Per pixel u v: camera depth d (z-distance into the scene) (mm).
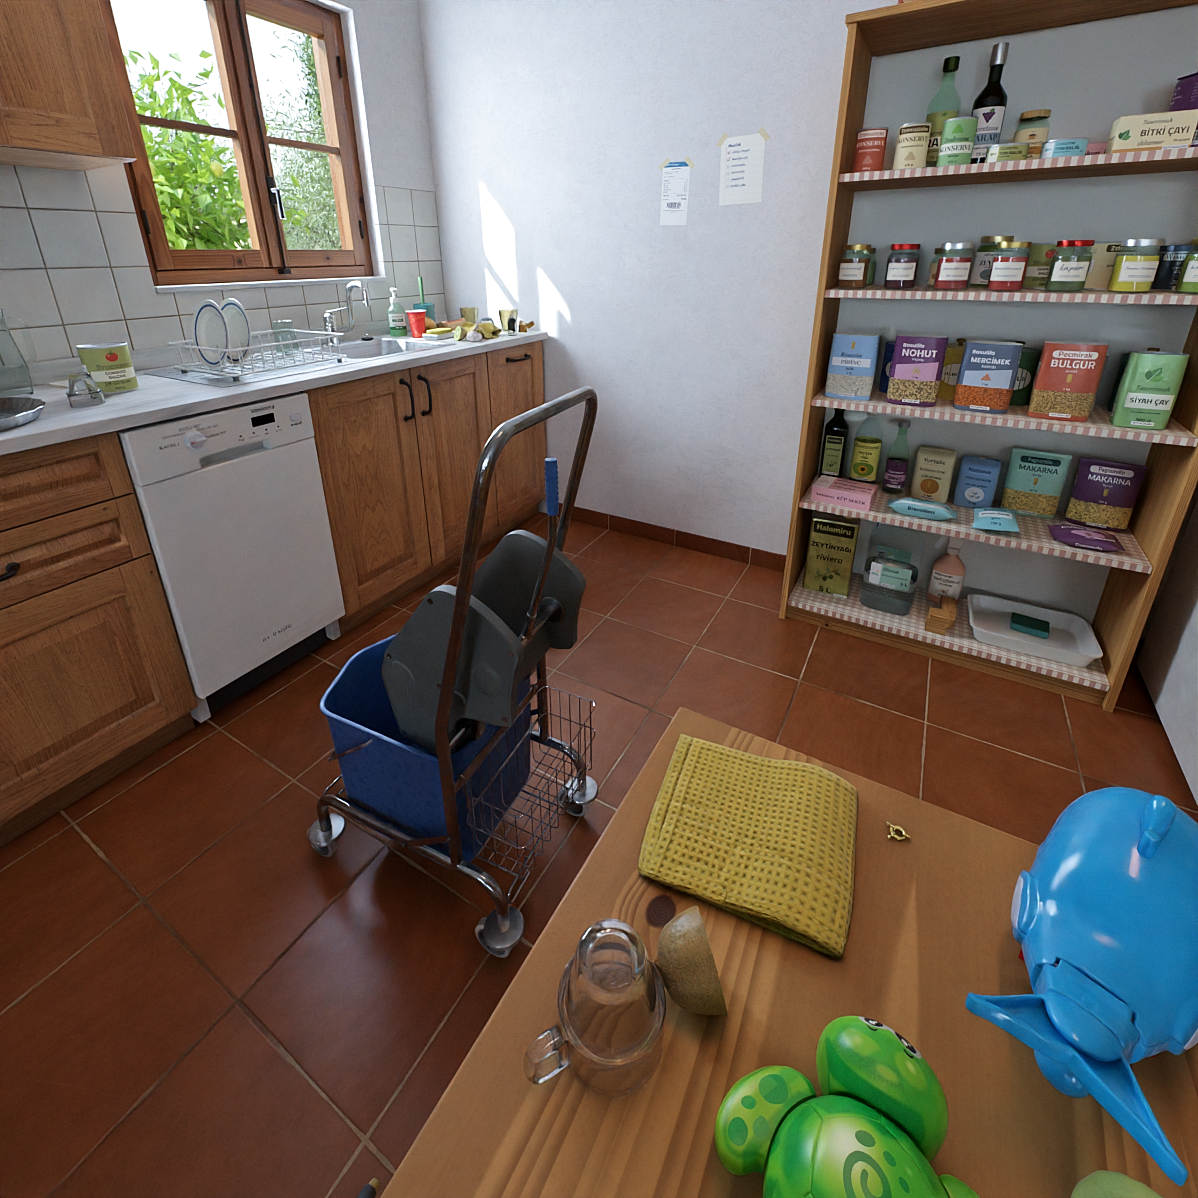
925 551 2028
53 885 1203
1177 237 1491
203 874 1220
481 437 2347
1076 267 1401
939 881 442
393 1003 1004
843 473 2093
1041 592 1883
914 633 1828
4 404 1321
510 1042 355
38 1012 999
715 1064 344
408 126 2496
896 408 1664
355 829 1312
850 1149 264
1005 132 1600
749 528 2370
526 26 2227
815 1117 281
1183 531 1674
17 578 1184
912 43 1600
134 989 1029
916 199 1746
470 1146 314
